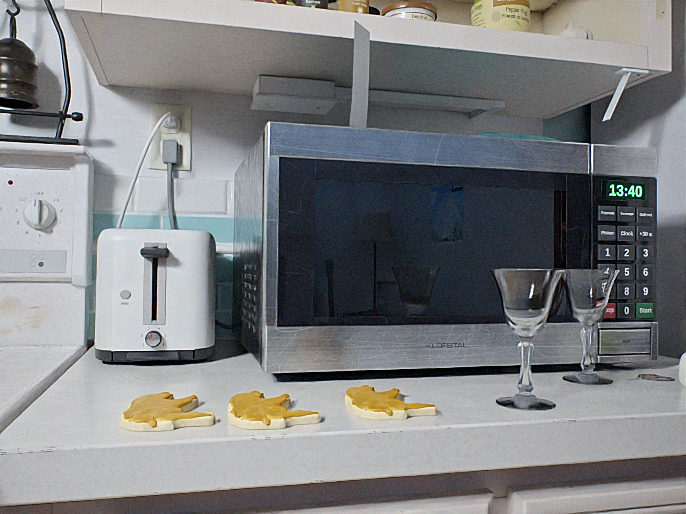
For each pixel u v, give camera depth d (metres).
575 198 0.786
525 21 0.955
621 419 0.563
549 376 0.763
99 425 0.510
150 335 0.794
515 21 0.945
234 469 0.479
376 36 0.837
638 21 0.999
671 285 1.044
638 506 0.592
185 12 0.777
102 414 0.547
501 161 0.760
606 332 0.792
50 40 1.045
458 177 0.746
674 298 1.038
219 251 1.092
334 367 0.702
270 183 0.688
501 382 0.720
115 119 1.068
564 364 0.859
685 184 1.019
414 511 0.539
